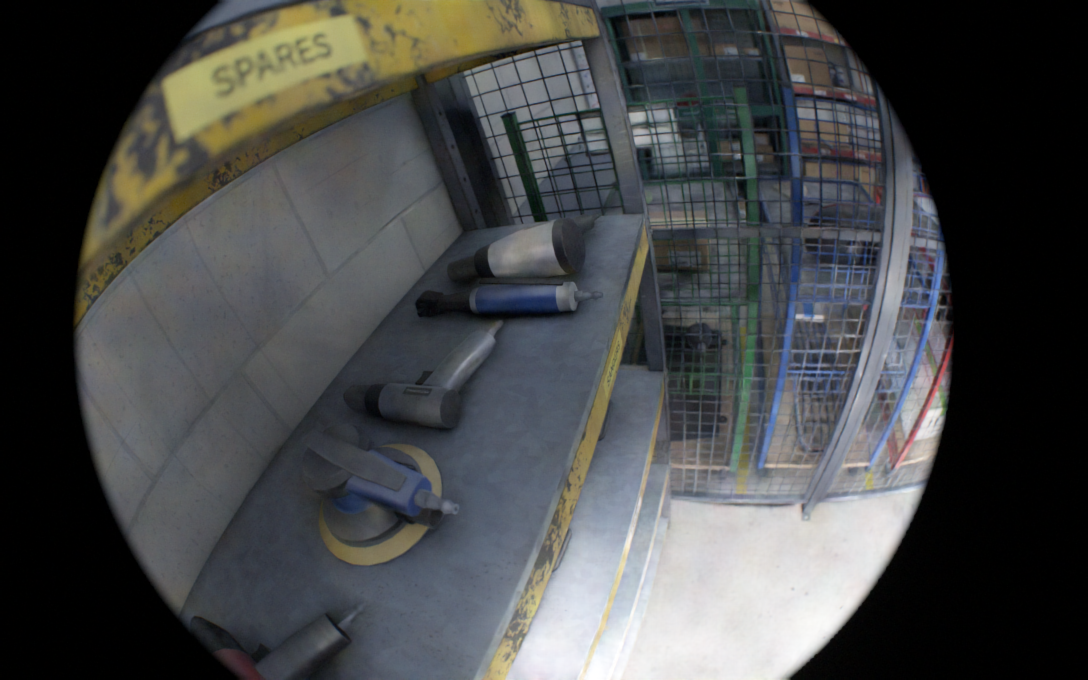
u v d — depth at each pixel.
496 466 0.392
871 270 0.880
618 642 0.799
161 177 0.081
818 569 1.034
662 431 1.096
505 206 0.948
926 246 0.527
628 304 0.594
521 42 0.288
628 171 0.687
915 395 0.997
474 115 0.821
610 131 0.650
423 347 0.593
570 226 0.578
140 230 0.295
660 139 0.807
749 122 0.680
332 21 0.128
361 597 0.306
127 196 0.070
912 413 1.007
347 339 0.636
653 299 0.841
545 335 0.530
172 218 0.334
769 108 2.167
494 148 1.033
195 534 0.362
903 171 0.465
